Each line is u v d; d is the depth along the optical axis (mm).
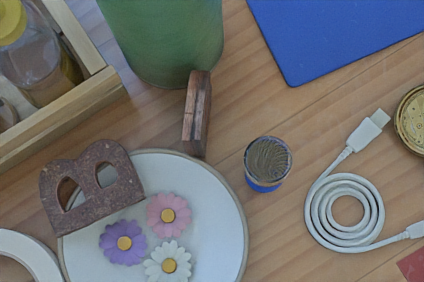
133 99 597
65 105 536
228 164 585
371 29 596
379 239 571
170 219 566
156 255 562
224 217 564
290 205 578
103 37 607
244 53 601
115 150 559
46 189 555
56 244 577
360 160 582
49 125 553
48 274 550
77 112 570
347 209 576
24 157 585
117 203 552
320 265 569
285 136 588
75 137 592
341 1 601
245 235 555
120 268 567
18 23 456
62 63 518
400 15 598
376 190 571
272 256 571
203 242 568
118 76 548
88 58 541
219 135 589
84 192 554
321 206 571
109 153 558
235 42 603
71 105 543
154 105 595
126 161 557
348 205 576
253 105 593
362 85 593
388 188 578
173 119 593
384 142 584
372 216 568
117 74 543
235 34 604
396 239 566
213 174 565
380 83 593
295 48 595
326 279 567
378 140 585
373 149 584
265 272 569
